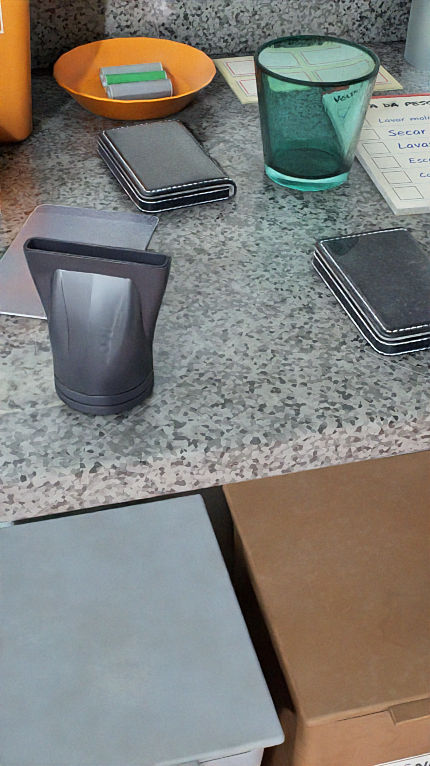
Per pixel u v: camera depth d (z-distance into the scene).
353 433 0.508
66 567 1.023
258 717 0.895
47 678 0.921
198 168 0.675
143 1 0.823
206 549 1.046
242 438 0.495
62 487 0.480
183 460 0.489
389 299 0.561
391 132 0.747
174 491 0.502
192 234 0.640
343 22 0.880
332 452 0.513
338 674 0.931
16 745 0.868
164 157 0.686
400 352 0.546
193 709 0.900
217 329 0.563
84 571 1.019
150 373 0.511
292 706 0.963
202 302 0.583
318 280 0.603
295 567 1.029
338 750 0.958
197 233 0.641
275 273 0.608
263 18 0.859
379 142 0.734
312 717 0.896
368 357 0.546
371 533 1.067
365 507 1.096
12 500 0.477
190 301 0.583
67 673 0.926
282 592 1.004
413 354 0.549
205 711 0.898
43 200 0.670
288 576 1.020
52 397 0.515
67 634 0.959
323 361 0.543
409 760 1.013
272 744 0.880
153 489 0.497
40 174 0.697
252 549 1.047
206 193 0.665
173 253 0.622
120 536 1.057
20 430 0.495
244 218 0.657
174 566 1.027
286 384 0.527
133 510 1.086
